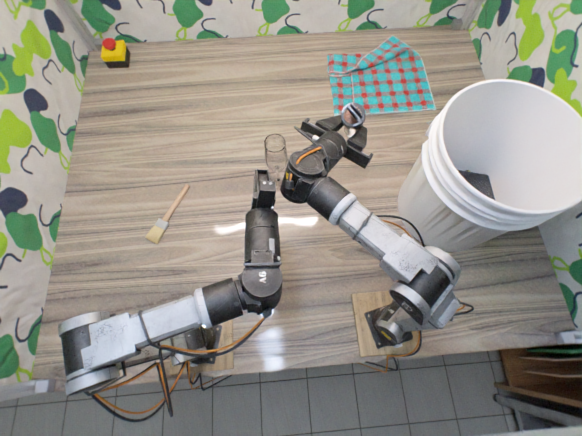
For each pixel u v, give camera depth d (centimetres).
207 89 115.0
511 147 86.1
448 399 147.0
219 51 121.0
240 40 123.0
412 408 145.6
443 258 49.4
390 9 118.4
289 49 121.6
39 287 87.9
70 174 103.0
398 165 105.0
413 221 91.5
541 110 74.7
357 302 89.2
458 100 73.6
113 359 44.2
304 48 121.9
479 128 86.7
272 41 122.9
